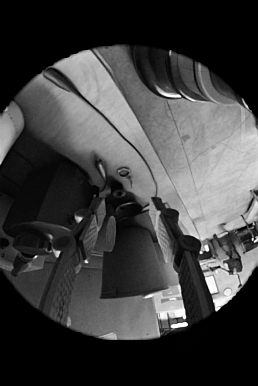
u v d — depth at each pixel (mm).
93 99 162
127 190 322
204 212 2647
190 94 525
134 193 336
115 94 161
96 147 220
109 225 321
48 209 168
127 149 231
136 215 425
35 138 190
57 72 129
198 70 333
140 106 961
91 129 195
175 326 4922
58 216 169
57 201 180
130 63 728
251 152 1453
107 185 299
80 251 100
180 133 1182
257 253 3756
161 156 1372
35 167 233
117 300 779
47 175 207
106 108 174
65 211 179
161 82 666
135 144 225
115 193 308
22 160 216
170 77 474
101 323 596
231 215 3072
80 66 129
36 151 208
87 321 541
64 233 184
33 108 156
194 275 61
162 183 318
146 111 996
